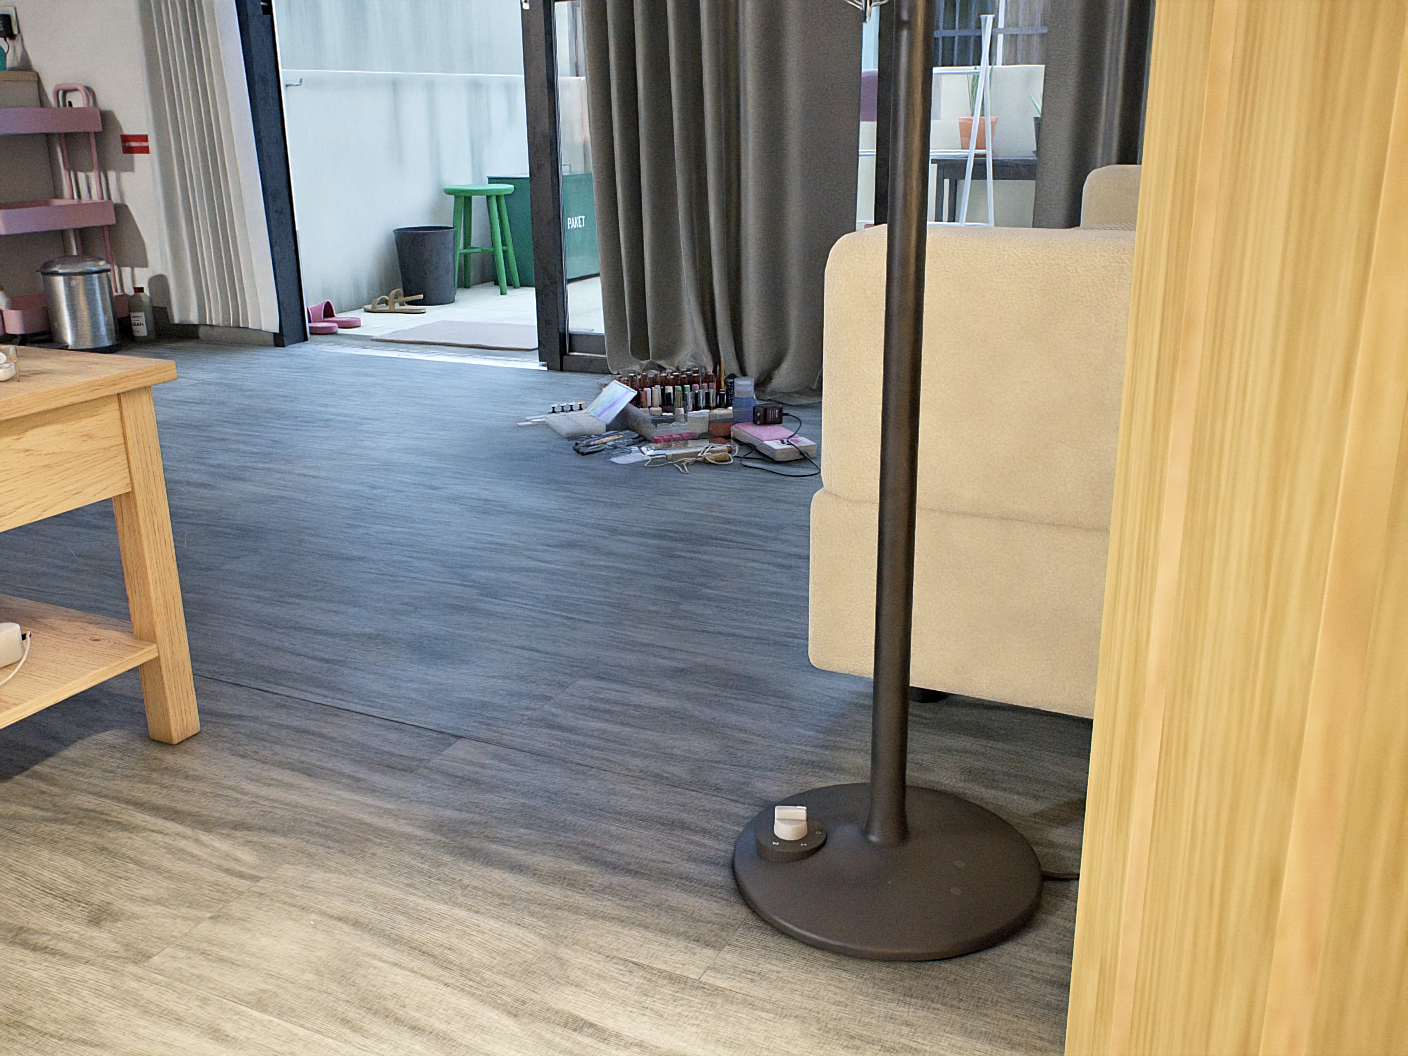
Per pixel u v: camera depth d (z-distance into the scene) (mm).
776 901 1192
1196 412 296
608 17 3239
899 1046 1031
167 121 4063
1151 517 337
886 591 1167
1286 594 232
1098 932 394
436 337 4231
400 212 5073
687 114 3256
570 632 1855
